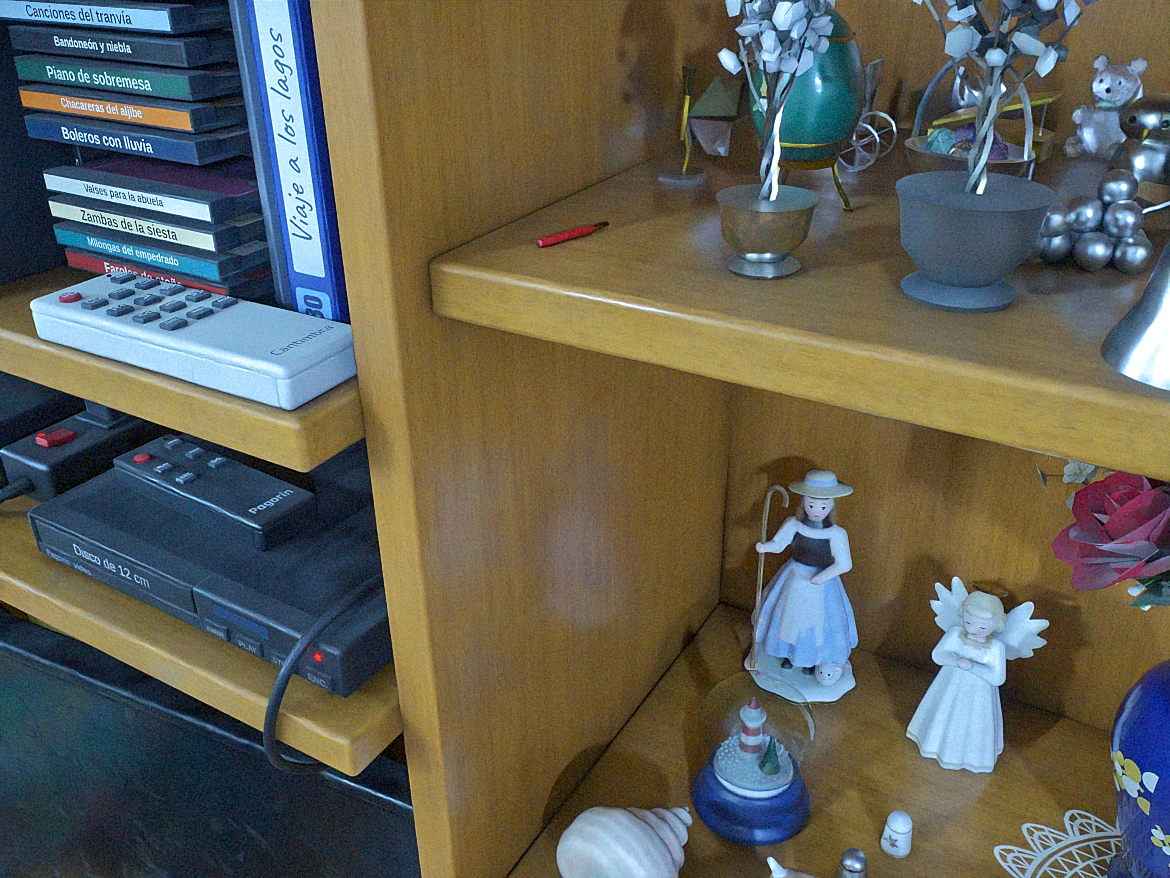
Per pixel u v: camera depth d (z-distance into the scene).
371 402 0.433
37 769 0.899
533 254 0.414
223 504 0.578
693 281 0.385
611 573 0.644
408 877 0.714
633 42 0.513
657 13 0.527
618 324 0.376
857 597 0.773
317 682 0.510
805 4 0.352
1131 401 0.297
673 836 0.586
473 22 0.404
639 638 0.710
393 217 0.390
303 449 0.415
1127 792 0.544
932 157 0.425
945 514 0.707
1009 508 0.682
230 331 0.440
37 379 0.495
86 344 0.466
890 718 0.723
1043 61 0.308
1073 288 0.374
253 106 0.462
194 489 0.593
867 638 0.784
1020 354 0.323
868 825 0.642
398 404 0.425
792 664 0.757
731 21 0.605
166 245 0.499
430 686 0.496
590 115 0.495
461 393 0.456
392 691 0.520
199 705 0.757
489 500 0.498
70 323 0.466
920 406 0.330
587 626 0.631
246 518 0.565
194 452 0.626
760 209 0.368
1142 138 0.444
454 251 0.419
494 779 0.572
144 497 0.621
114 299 0.475
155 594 0.567
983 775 0.677
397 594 0.479
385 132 0.376
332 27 0.361
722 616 0.825
